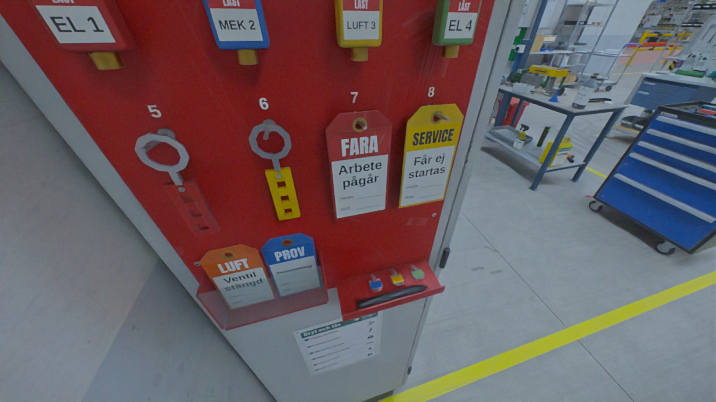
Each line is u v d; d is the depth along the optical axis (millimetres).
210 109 223
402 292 406
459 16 207
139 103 205
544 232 1929
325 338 564
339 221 353
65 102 192
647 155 1717
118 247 264
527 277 1589
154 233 287
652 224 1749
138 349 267
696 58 2938
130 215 266
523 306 1427
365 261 428
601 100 2138
